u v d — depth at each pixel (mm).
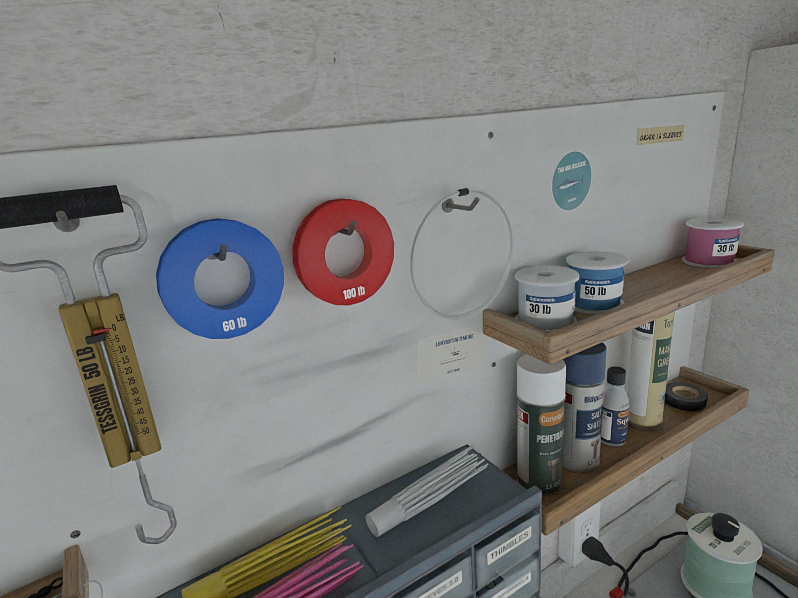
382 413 631
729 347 1022
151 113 430
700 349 1056
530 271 664
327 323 557
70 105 400
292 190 498
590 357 700
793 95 839
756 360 985
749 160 913
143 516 502
